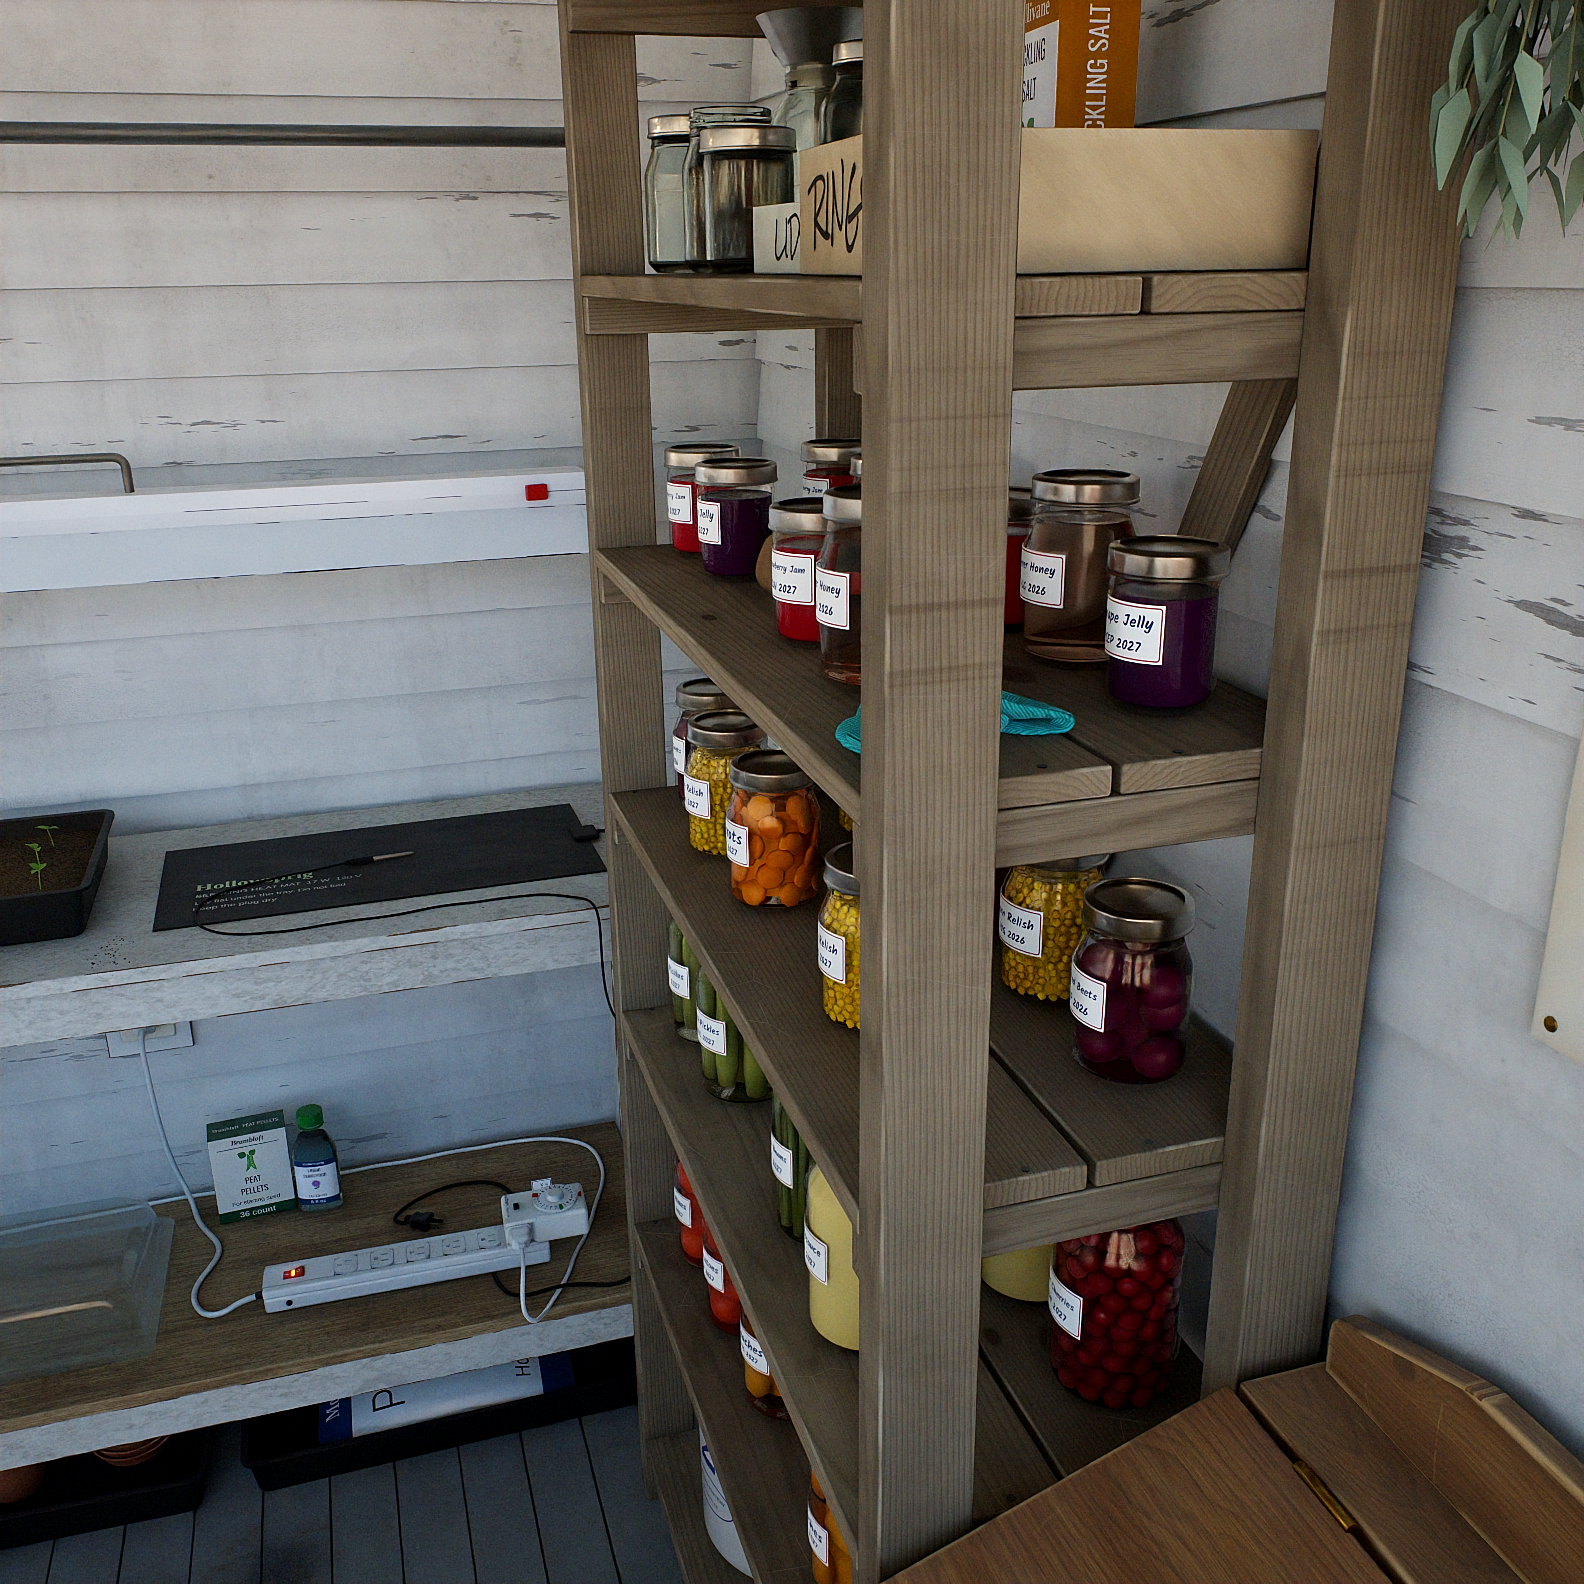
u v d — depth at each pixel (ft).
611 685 5.108
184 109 5.712
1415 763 2.820
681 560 4.721
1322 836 2.793
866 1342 2.948
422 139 5.235
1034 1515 2.987
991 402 2.332
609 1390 6.703
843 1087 3.336
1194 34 3.233
